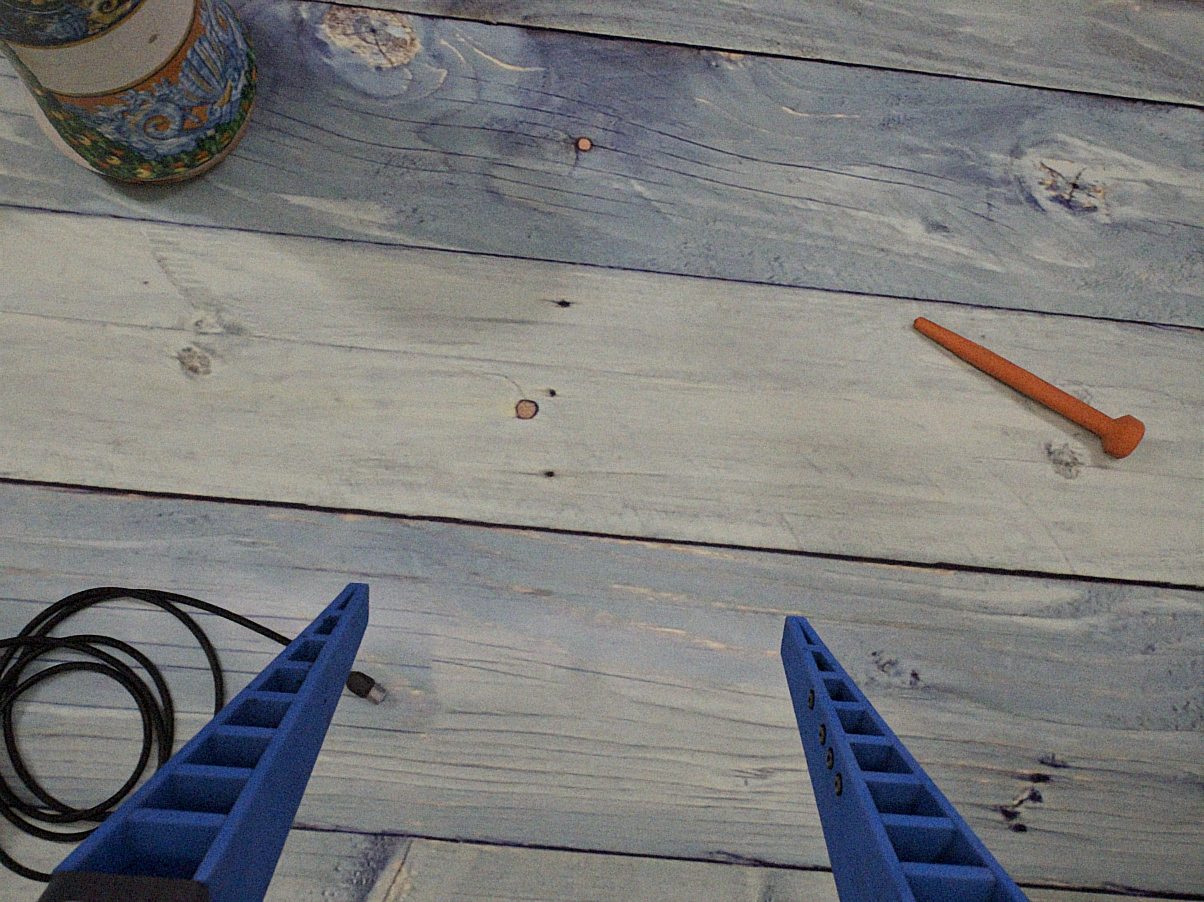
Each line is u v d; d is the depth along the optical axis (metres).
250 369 0.632
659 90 0.681
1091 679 0.630
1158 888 0.611
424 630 0.611
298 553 0.614
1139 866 0.612
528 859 0.592
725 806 0.604
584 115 0.674
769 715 0.615
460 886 0.587
